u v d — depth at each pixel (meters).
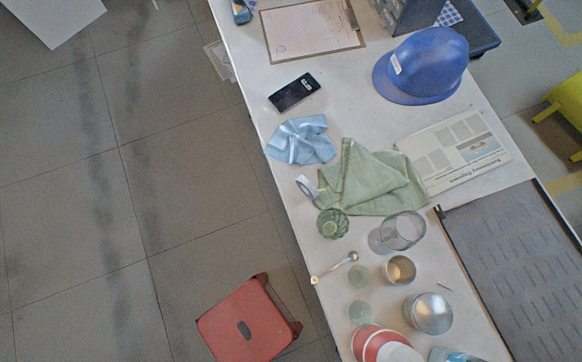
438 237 0.896
